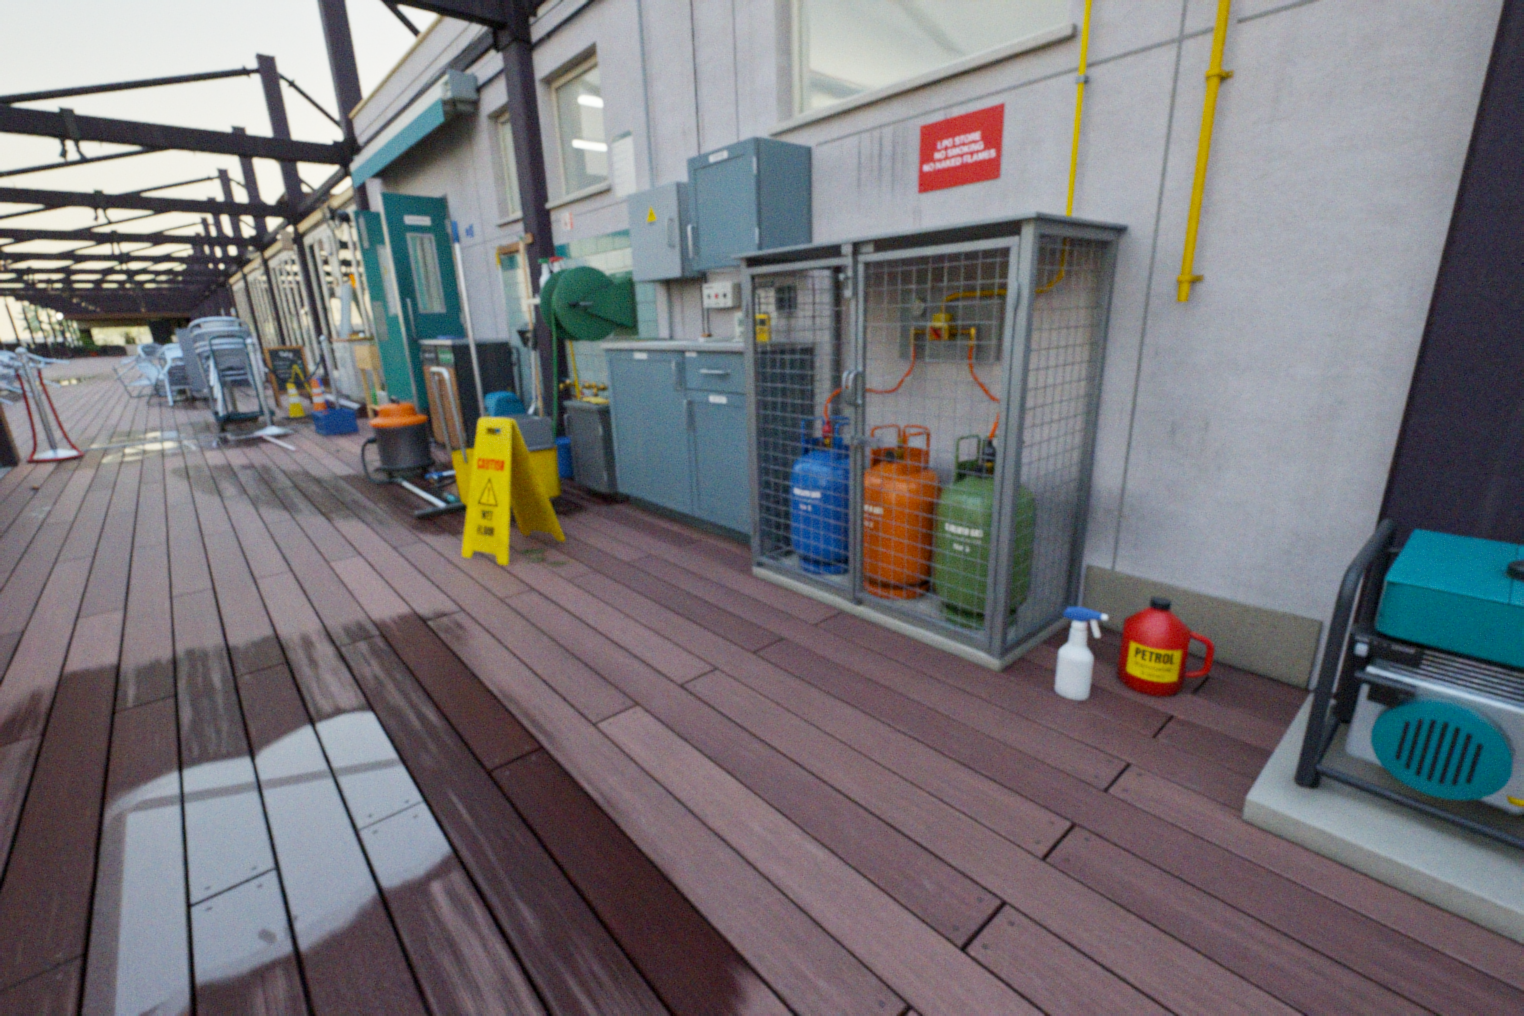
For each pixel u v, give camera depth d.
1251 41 1.583
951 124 2.179
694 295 3.394
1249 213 1.654
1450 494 1.423
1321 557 1.692
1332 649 1.201
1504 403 1.338
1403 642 1.187
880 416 2.660
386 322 6.427
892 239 1.901
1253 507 1.779
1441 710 1.158
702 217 2.760
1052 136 1.959
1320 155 1.536
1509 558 1.229
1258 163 1.621
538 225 4.318
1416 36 1.388
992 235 1.890
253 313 17.473
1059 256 2.016
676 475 3.246
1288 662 1.784
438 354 5.314
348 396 8.910
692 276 3.246
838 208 2.597
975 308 2.227
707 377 2.893
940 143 2.221
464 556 3.020
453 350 5.420
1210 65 1.611
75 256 15.240
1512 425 1.336
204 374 7.466
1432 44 1.374
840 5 4.275
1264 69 1.577
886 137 2.373
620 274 3.853
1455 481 1.413
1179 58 1.693
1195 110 1.692
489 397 5.024
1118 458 2.011
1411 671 1.226
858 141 2.464
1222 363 1.763
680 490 3.248
